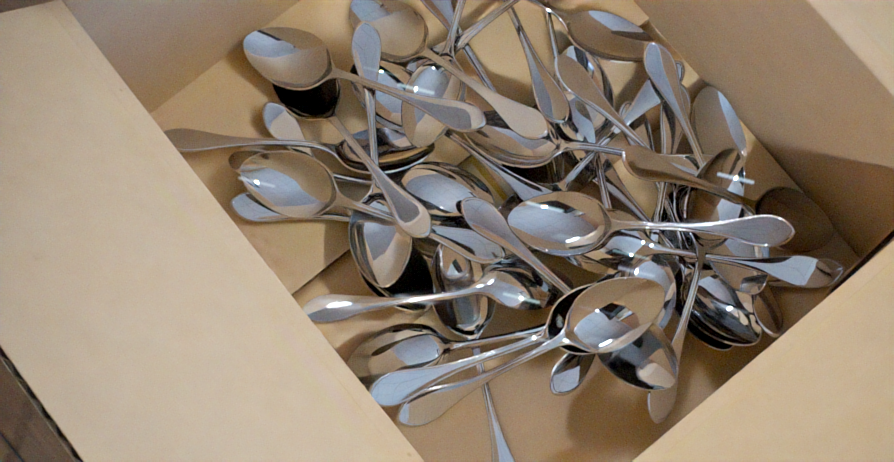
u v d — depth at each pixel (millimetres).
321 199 746
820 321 582
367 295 754
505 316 748
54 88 571
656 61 746
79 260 527
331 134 764
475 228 733
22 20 582
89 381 499
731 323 727
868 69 604
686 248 740
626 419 739
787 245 749
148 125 590
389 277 731
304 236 754
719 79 757
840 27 604
